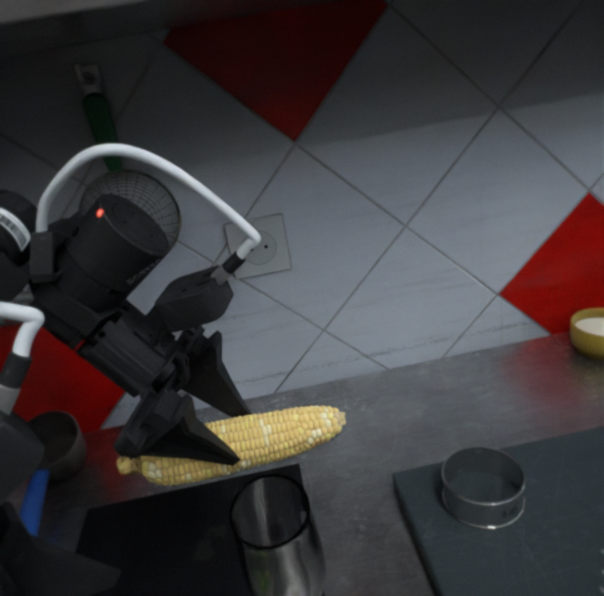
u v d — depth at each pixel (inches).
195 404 34.08
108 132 25.99
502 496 22.10
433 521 21.52
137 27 21.19
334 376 34.64
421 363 33.44
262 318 32.19
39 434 29.35
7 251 14.67
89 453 30.48
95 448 30.80
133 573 22.50
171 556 22.98
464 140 29.35
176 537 23.87
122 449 14.61
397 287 32.57
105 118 25.69
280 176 28.80
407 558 21.31
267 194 29.11
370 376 33.03
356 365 34.52
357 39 26.51
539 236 32.44
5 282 14.71
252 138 27.79
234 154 28.00
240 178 28.56
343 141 28.49
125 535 24.43
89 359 16.29
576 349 32.22
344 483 25.42
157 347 16.41
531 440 26.05
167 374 16.13
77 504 26.93
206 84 26.43
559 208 31.85
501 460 22.63
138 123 26.75
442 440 27.01
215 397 19.23
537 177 30.84
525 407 28.27
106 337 15.91
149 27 22.20
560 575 18.67
